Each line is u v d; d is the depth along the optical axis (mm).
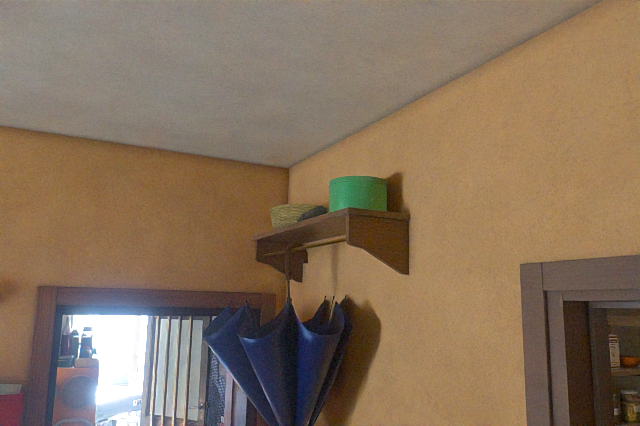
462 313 1421
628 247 1033
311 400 1726
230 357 1735
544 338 1170
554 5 1154
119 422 8703
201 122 1938
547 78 1244
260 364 1647
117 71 1525
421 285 1585
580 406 1132
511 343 1265
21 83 1623
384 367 1713
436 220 1552
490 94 1404
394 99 1690
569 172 1167
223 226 2368
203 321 5279
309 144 2175
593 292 1090
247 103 1747
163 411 5270
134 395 6627
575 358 1146
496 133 1372
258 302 2379
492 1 1143
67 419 3162
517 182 1295
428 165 1609
